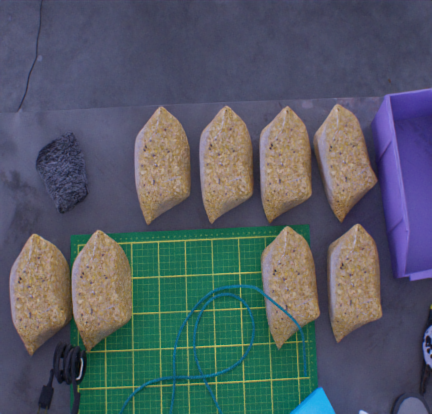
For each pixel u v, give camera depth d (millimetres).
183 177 1251
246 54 2244
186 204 1284
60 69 2225
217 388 1220
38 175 1290
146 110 1317
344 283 1206
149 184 1236
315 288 1240
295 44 2253
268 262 1210
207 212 1264
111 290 1196
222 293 1248
